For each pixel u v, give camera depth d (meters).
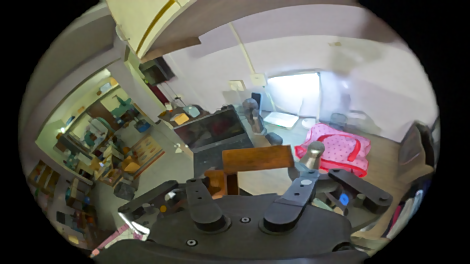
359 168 0.222
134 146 2.635
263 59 0.476
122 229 0.503
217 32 0.432
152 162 1.886
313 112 0.562
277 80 0.543
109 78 3.598
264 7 0.178
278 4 0.143
